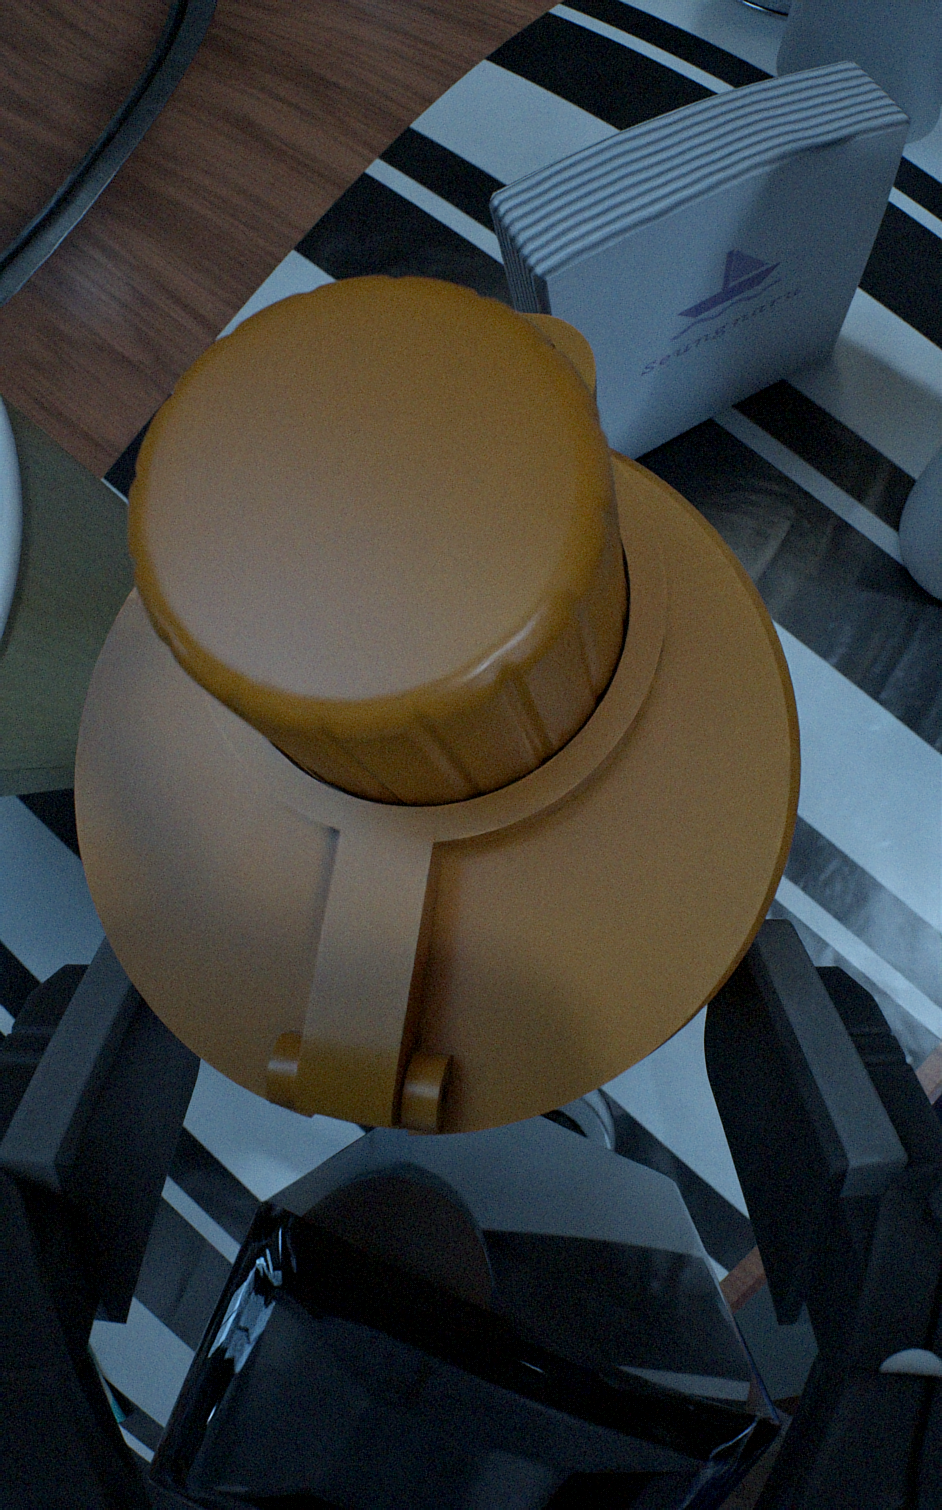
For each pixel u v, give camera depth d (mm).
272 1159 312
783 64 293
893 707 291
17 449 189
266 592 64
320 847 90
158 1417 313
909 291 296
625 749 88
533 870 87
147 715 95
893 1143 79
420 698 62
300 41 335
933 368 294
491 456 64
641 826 87
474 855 88
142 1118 95
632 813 87
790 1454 70
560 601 62
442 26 327
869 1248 70
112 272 339
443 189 321
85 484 225
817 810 293
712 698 88
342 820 84
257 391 67
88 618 215
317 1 336
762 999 97
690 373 261
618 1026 84
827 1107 83
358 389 66
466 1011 86
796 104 177
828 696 294
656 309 217
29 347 343
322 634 63
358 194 325
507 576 62
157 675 96
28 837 330
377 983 80
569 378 64
